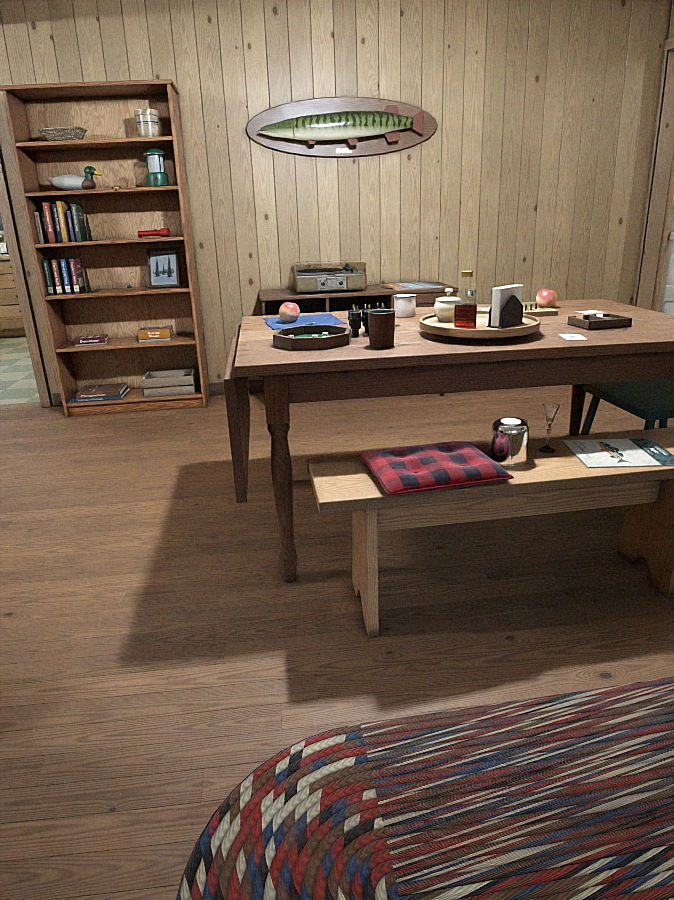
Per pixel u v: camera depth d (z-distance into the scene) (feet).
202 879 3.413
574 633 5.385
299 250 12.545
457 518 5.597
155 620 5.791
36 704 4.783
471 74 11.690
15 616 5.908
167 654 5.321
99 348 11.822
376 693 4.796
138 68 10.974
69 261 11.342
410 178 12.277
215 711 4.672
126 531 7.522
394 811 3.789
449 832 3.638
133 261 12.119
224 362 13.208
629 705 4.531
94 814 3.846
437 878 3.375
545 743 4.238
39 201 11.358
